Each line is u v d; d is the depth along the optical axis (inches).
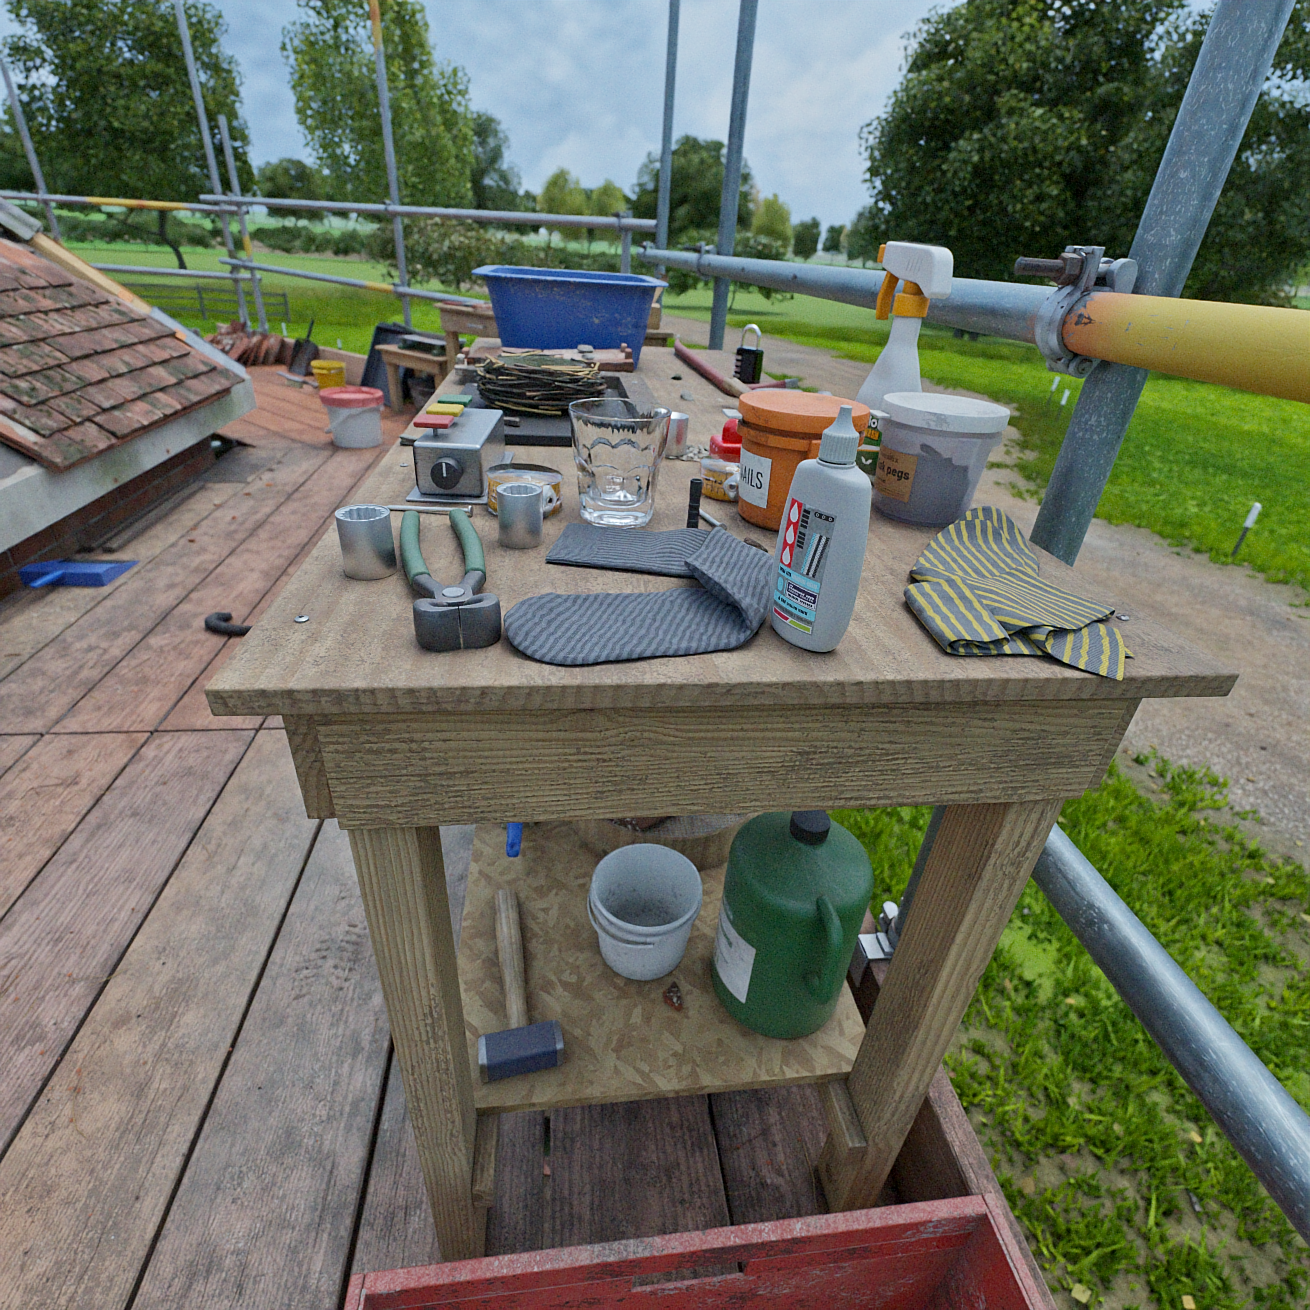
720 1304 27.81
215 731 65.63
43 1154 35.58
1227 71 20.14
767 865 31.00
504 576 19.34
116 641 78.21
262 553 101.29
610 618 17.16
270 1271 32.18
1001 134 1432.33
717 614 17.52
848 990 36.76
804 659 16.39
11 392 86.10
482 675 14.92
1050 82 1436.74
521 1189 35.57
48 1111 37.28
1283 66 1215.70
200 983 44.04
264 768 61.65
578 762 17.43
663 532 22.41
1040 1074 140.86
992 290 27.41
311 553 19.86
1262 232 1279.05
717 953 35.06
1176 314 19.25
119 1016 41.92
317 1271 32.28
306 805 17.59
